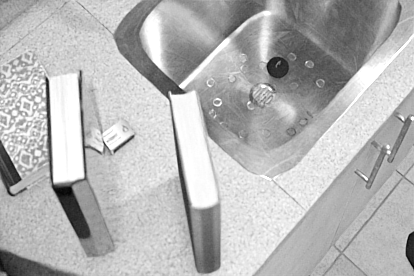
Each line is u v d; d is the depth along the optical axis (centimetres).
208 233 81.8
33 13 120.1
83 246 93.3
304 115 135.5
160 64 130.8
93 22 118.7
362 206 181.0
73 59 114.8
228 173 103.1
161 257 96.8
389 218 194.5
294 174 102.7
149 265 96.3
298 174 102.7
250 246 97.2
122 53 114.9
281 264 128.4
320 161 103.7
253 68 141.7
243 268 95.6
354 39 135.1
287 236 99.2
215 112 136.4
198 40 137.7
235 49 144.1
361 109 108.0
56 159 78.4
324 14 137.9
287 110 136.3
